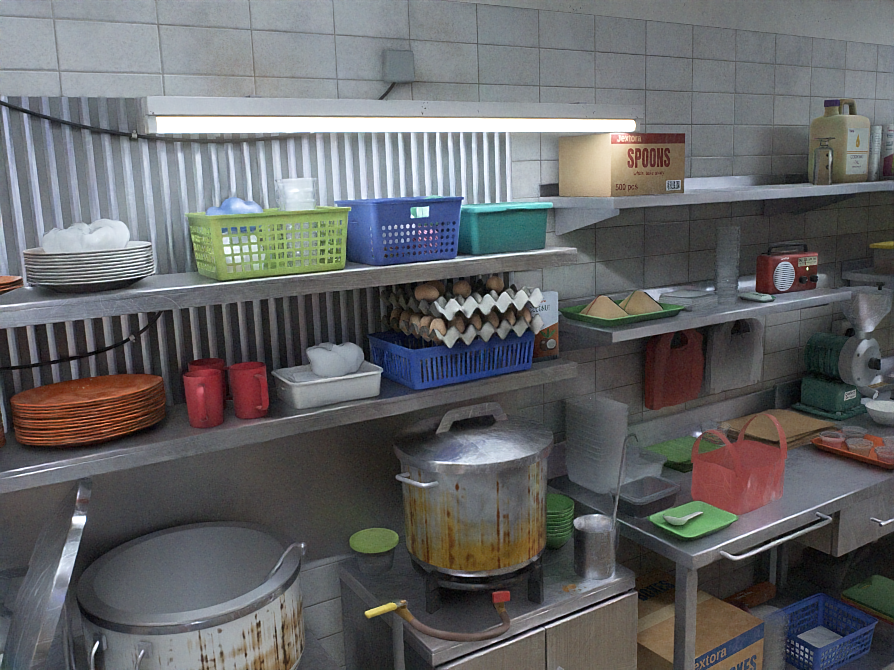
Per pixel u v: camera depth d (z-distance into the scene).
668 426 2.654
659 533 2.028
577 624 1.879
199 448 1.580
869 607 2.833
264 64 1.807
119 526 1.780
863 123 2.699
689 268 2.625
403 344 2.053
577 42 2.257
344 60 1.905
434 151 2.065
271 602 1.538
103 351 1.701
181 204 1.752
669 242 2.560
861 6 2.910
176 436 1.568
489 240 1.929
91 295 1.448
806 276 2.618
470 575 1.781
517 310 1.966
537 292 1.943
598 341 2.212
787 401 2.977
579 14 2.247
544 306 2.062
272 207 1.863
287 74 1.838
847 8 2.868
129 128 1.677
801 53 2.769
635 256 2.491
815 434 2.645
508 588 1.924
